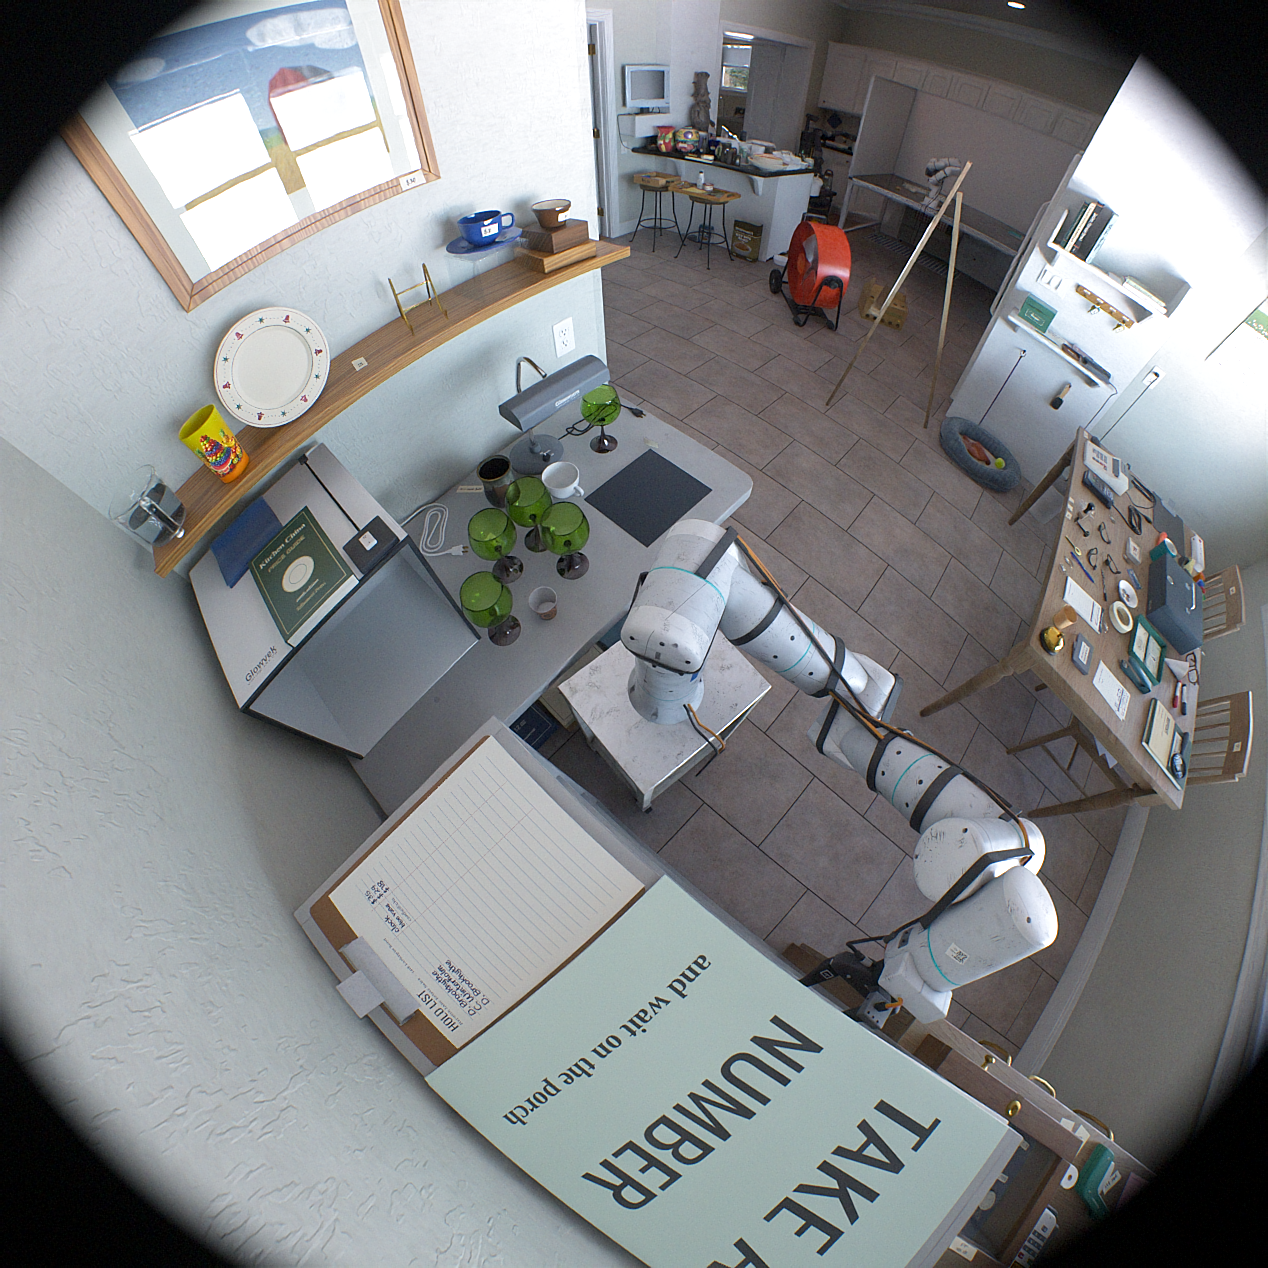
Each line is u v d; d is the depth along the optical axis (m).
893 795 0.619
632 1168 0.266
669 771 0.939
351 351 0.732
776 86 3.095
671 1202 0.246
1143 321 1.120
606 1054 0.328
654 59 2.162
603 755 1.465
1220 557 1.387
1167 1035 0.625
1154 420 1.373
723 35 2.308
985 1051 0.526
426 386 0.968
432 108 0.473
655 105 2.433
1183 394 1.179
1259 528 1.142
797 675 0.737
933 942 0.370
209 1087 0.154
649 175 2.927
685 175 3.037
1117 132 0.745
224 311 0.490
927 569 1.978
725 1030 0.337
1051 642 0.977
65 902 0.158
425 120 0.473
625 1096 0.306
